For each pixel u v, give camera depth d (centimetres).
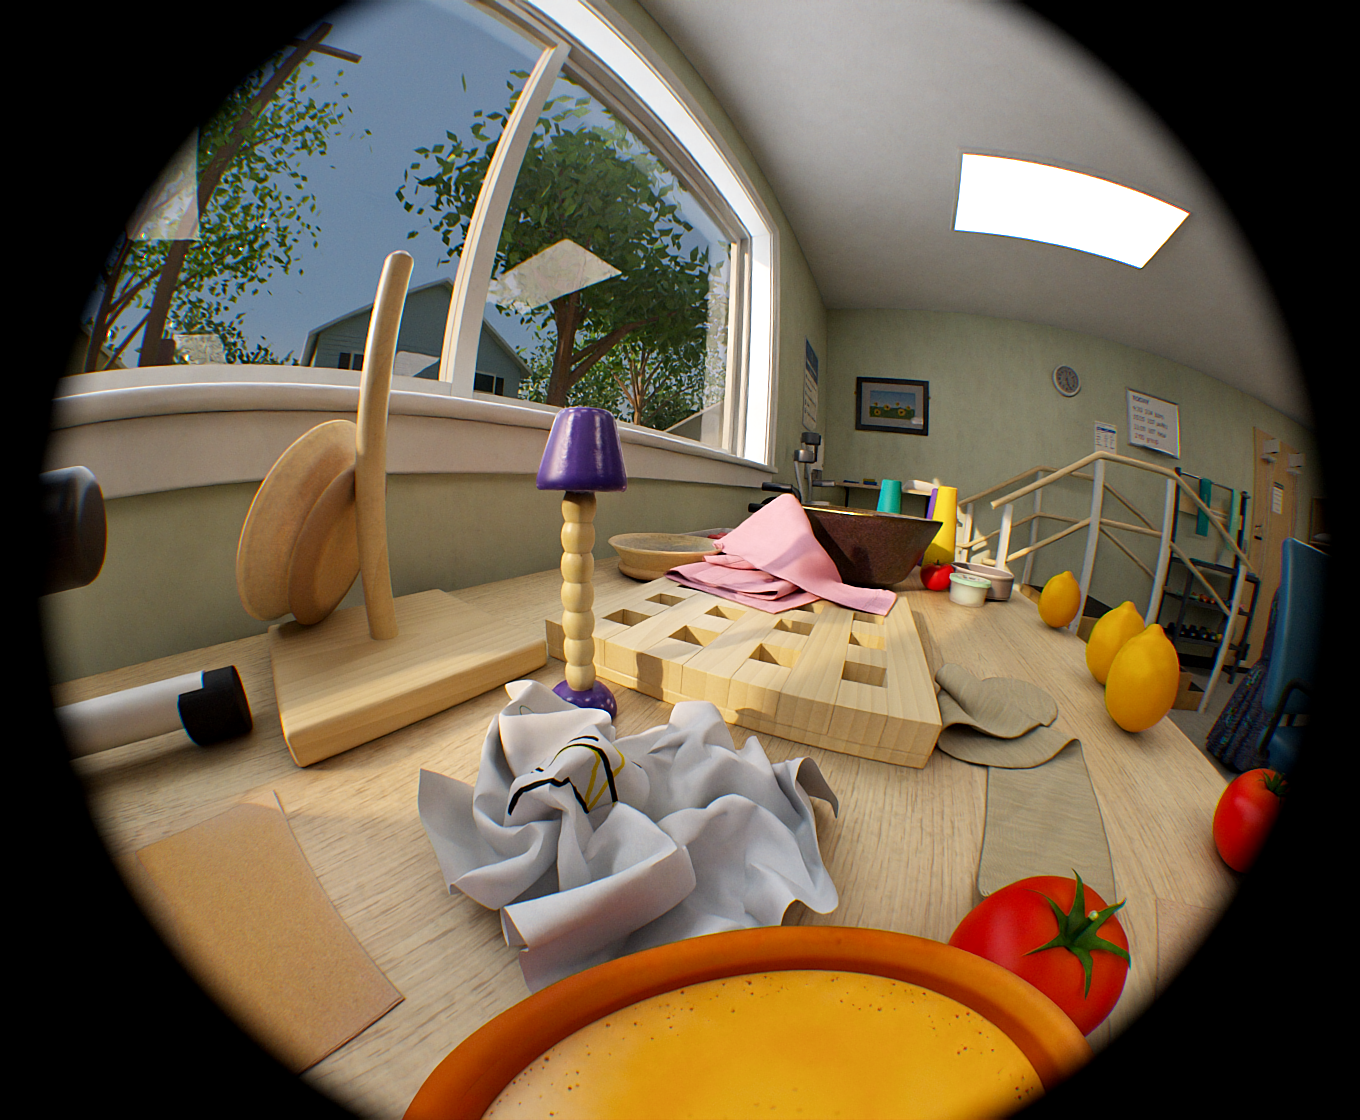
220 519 17.7
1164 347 91.2
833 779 15.2
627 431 67.0
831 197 121.2
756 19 31.7
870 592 37.8
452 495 43.0
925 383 219.8
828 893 7.6
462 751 15.0
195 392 11.6
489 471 45.9
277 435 21.3
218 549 17.8
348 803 9.5
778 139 89.5
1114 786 9.0
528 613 35.0
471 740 16.0
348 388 26.0
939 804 12.4
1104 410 146.7
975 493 215.5
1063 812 9.1
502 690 21.2
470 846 9.4
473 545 47.0
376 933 5.0
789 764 12.6
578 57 36.1
